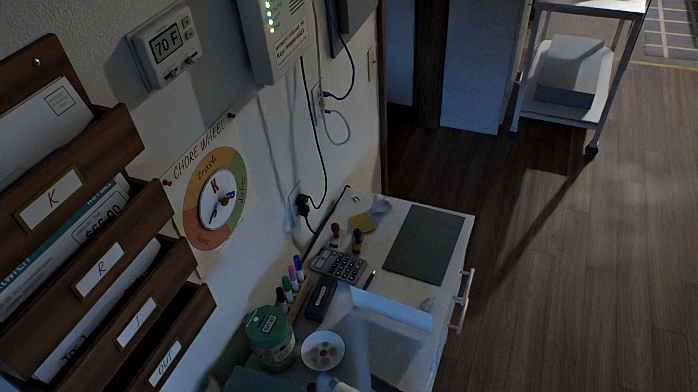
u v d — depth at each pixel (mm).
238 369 1022
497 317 2065
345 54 1418
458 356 1949
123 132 603
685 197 2496
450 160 2819
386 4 2672
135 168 734
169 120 781
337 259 1371
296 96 1182
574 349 1940
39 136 548
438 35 2625
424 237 1425
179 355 824
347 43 1414
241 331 1178
